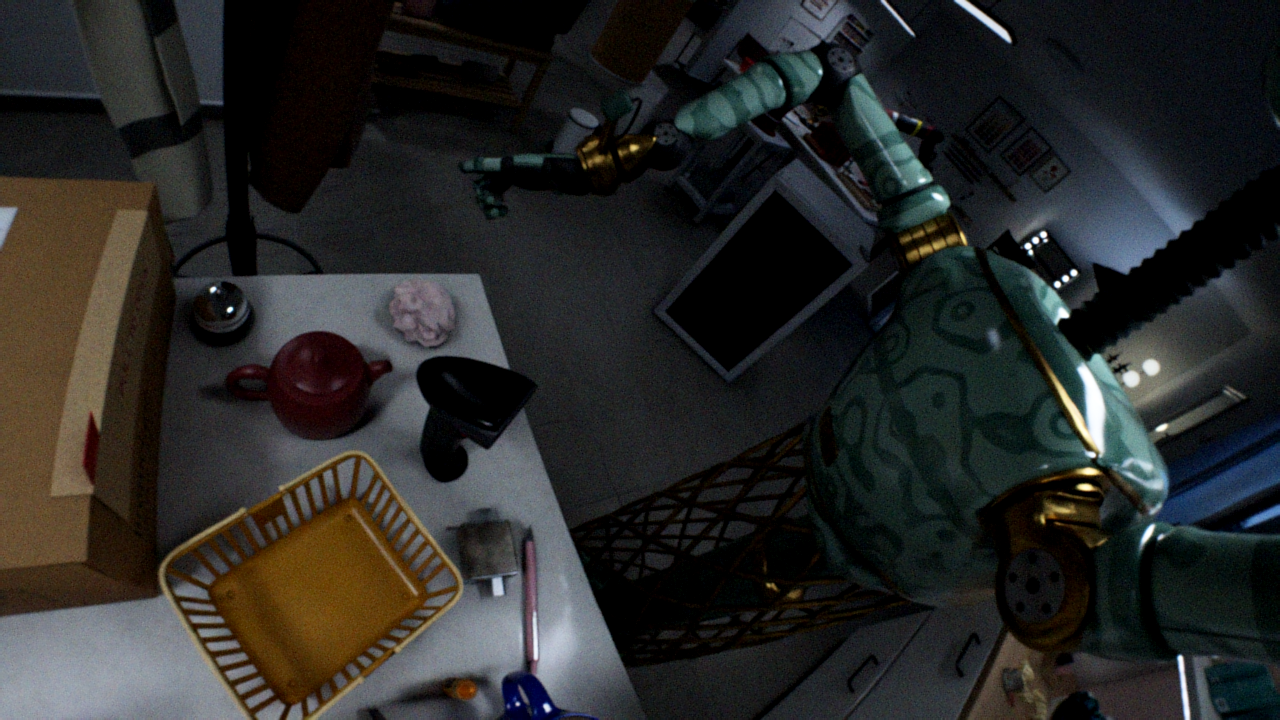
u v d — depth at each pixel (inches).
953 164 205.20
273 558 12.65
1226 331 122.60
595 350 76.18
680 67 201.77
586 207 97.27
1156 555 6.79
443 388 13.51
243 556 11.68
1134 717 30.89
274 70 20.61
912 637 51.88
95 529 7.09
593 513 60.12
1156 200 129.07
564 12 76.69
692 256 107.15
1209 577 5.60
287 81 20.16
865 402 15.53
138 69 15.31
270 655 11.13
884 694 40.93
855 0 178.95
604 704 15.31
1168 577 6.33
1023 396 10.89
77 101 46.96
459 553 15.93
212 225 52.84
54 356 7.79
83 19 12.15
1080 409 10.08
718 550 31.75
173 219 21.87
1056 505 9.85
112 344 8.68
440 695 13.05
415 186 76.19
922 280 15.94
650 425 73.24
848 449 16.05
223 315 14.56
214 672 8.26
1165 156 95.17
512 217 84.05
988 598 17.03
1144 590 6.81
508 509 17.98
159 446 12.38
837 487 16.71
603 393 72.12
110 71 14.39
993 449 11.15
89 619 8.94
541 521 18.38
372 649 12.85
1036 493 10.09
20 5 34.52
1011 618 9.57
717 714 51.63
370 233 66.18
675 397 79.31
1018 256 150.77
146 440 11.20
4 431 6.53
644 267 95.36
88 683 8.16
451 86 87.47
